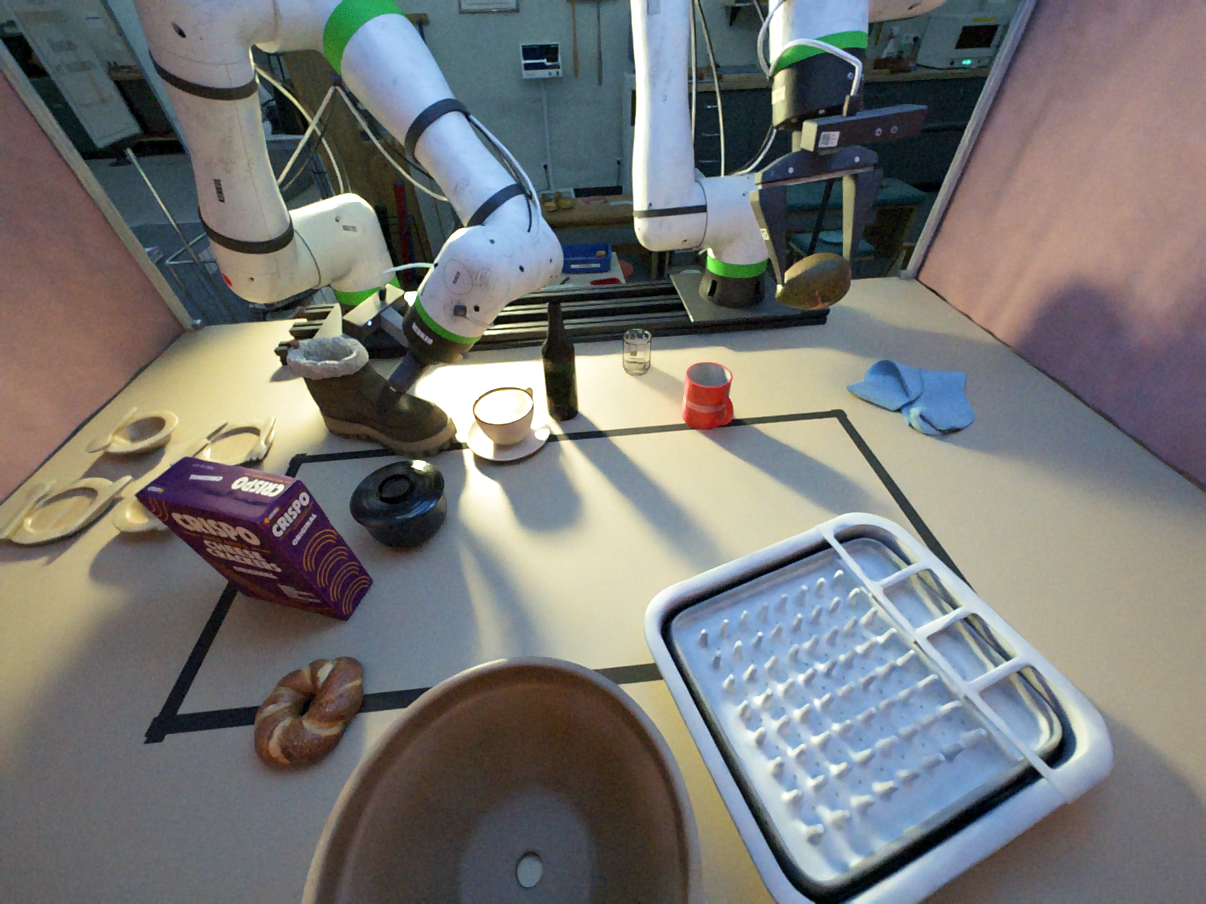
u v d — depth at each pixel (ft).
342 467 2.676
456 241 1.896
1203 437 2.371
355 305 3.327
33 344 2.794
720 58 13.410
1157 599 1.971
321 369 2.450
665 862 1.208
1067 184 2.889
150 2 1.682
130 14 11.621
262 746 1.582
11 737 1.717
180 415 3.066
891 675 1.651
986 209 3.465
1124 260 2.637
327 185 12.359
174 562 2.245
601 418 2.922
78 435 2.949
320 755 1.599
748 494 2.447
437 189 11.542
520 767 1.535
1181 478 2.441
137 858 1.460
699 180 3.141
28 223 2.822
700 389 2.627
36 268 2.842
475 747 1.493
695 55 3.024
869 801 1.330
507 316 3.656
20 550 2.321
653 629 1.694
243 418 3.024
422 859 1.340
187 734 1.707
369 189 8.609
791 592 1.897
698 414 2.745
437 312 2.057
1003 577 2.064
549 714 1.514
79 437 2.934
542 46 12.554
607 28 12.719
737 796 1.338
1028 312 3.216
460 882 1.370
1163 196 2.440
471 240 1.879
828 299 2.096
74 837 1.502
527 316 3.673
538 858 1.433
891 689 1.622
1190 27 2.286
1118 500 2.350
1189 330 2.402
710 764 1.393
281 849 1.466
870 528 1.995
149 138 21.540
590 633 1.935
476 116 13.740
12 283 2.705
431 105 2.102
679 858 1.176
